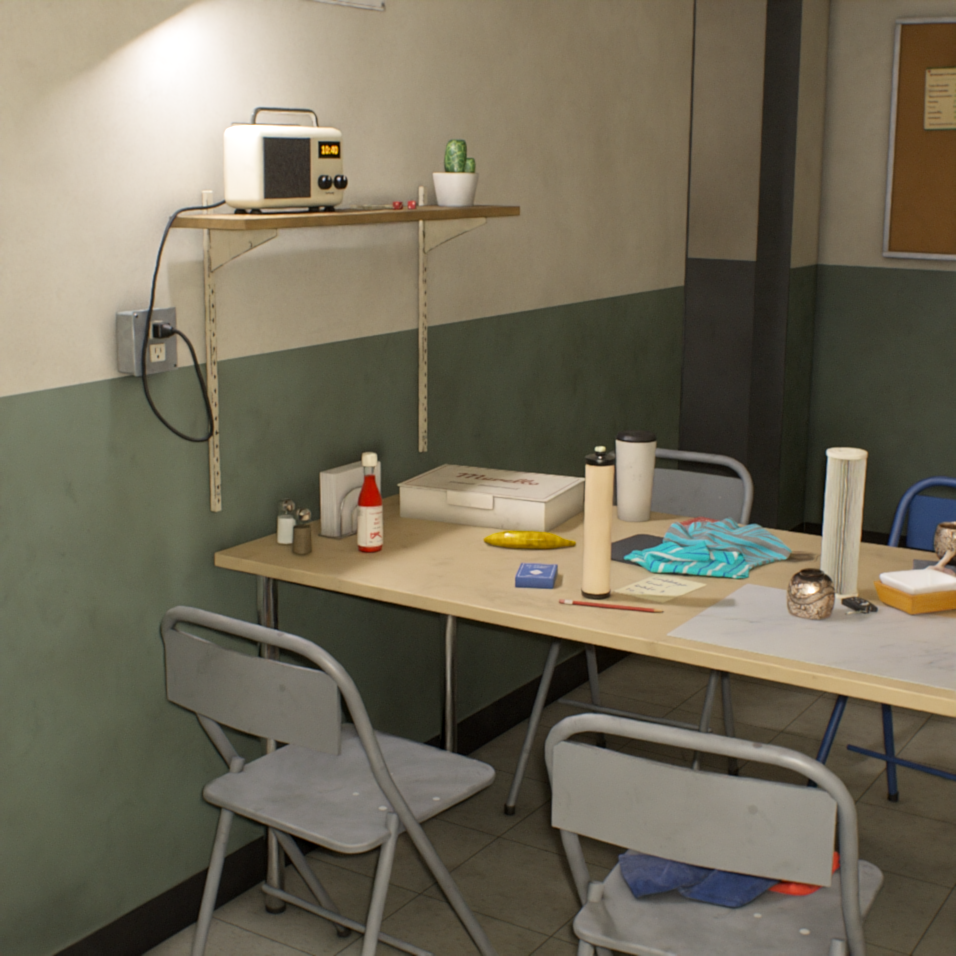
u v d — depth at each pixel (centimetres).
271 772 240.7
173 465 260.8
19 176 223.8
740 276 554.8
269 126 255.0
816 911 196.7
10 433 228.5
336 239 293.0
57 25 226.4
